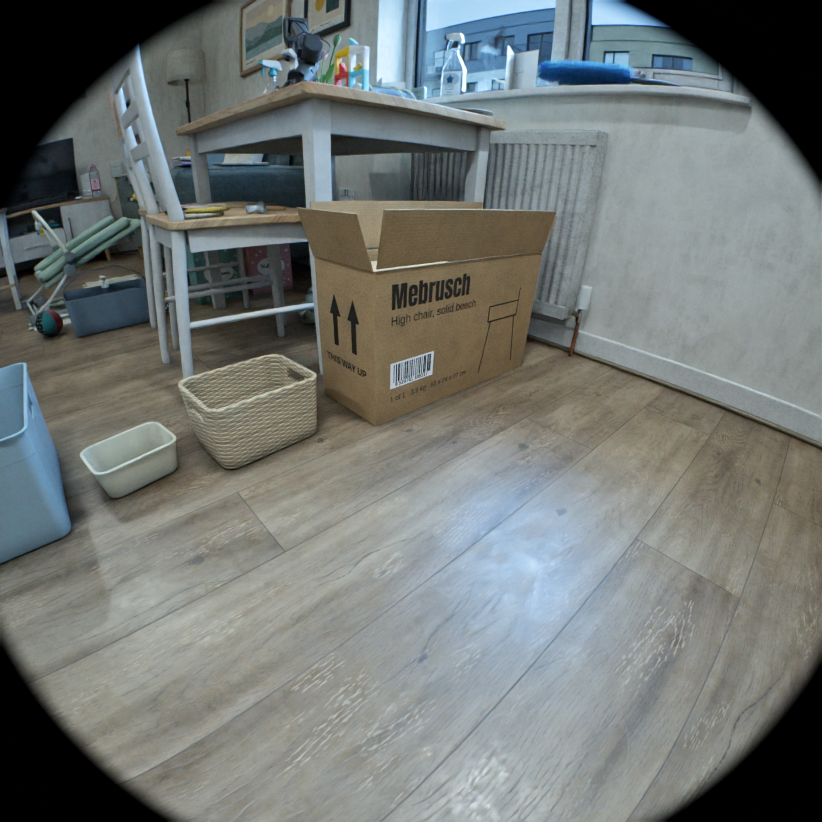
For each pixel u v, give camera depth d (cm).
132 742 39.4
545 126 130.1
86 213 261.3
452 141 118.6
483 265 103.3
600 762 41.0
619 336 138.1
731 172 97.2
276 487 79.5
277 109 98.5
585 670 50.8
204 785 37.0
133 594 56.6
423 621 56.7
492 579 63.3
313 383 88.7
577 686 49.0
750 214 97.8
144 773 36.6
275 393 82.2
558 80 122.3
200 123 123.4
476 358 118.3
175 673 47.5
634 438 101.1
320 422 101.0
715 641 53.7
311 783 38.7
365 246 77.7
